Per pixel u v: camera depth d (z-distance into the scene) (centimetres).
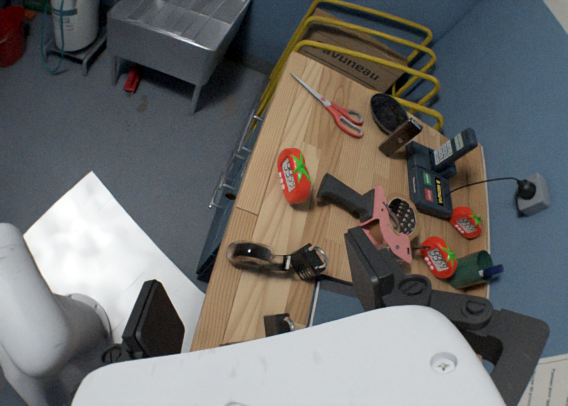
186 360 6.9
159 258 58.6
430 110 95.8
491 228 73.1
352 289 57.2
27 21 126.5
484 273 62.7
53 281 48.3
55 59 129.0
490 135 83.3
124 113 136.6
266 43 155.9
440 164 73.3
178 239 128.7
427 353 5.7
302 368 6.1
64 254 51.0
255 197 58.7
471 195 82.2
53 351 22.7
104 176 124.1
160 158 136.9
